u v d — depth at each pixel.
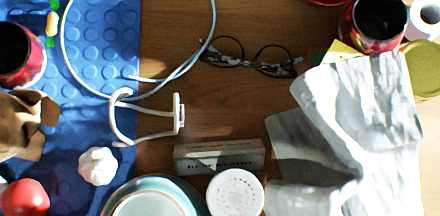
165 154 0.900
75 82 0.913
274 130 0.902
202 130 0.906
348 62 0.860
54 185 0.888
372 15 0.922
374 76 0.853
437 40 0.932
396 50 0.856
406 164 0.894
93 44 0.923
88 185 0.888
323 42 0.930
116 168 0.869
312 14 0.938
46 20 0.929
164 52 0.926
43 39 0.924
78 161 0.894
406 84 0.847
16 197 0.823
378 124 0.838
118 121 0.904
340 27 0.881
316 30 0.933
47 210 0.850
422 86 0.855
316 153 0.886
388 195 0.876
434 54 0.864
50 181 0.889
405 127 0.828
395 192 0.877
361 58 0.859
